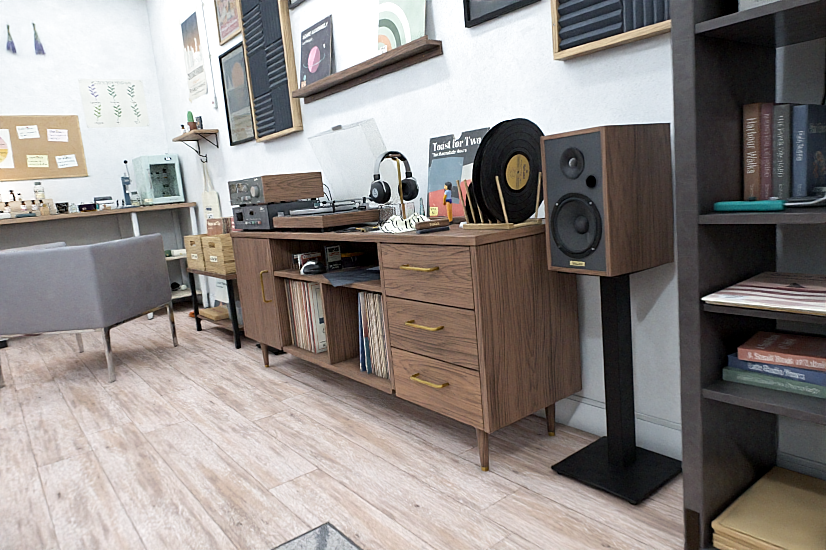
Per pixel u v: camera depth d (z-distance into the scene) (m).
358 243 2.755
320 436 2.070
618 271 1.411
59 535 1.585
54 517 1.683
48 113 4.597
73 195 4.737
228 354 3.309
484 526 1.442
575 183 1.452
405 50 2.222
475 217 1.735
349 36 2.639
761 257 1.302
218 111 4.064
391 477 1.729
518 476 1.665
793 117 1.128
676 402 1.647
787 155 1.136
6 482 1.941
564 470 1.631
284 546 1.427
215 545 1.469
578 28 1.651
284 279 2.613
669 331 1.628
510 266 1.598
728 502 1.272
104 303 2.928
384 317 2.009
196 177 4.677
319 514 1.566
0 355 3.833
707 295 1.154
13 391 2.984
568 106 1.771
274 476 1.805
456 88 2.145
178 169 4.855
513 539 1.379
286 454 1.951
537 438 1.893
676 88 1.099
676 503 1.461
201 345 3.583
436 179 2.149
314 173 2.692
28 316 2.947
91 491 1.820
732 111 1.173
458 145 2.052
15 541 1.576
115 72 4.872
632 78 1.593
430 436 1.984
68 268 2.879
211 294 4.826
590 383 1.877
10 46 4.394
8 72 4.423
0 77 4.395
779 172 1.152
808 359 1.084
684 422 1.199
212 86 4.077
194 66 4.290
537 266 1.668
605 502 1.495
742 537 1.160
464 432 1.990
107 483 1.864
